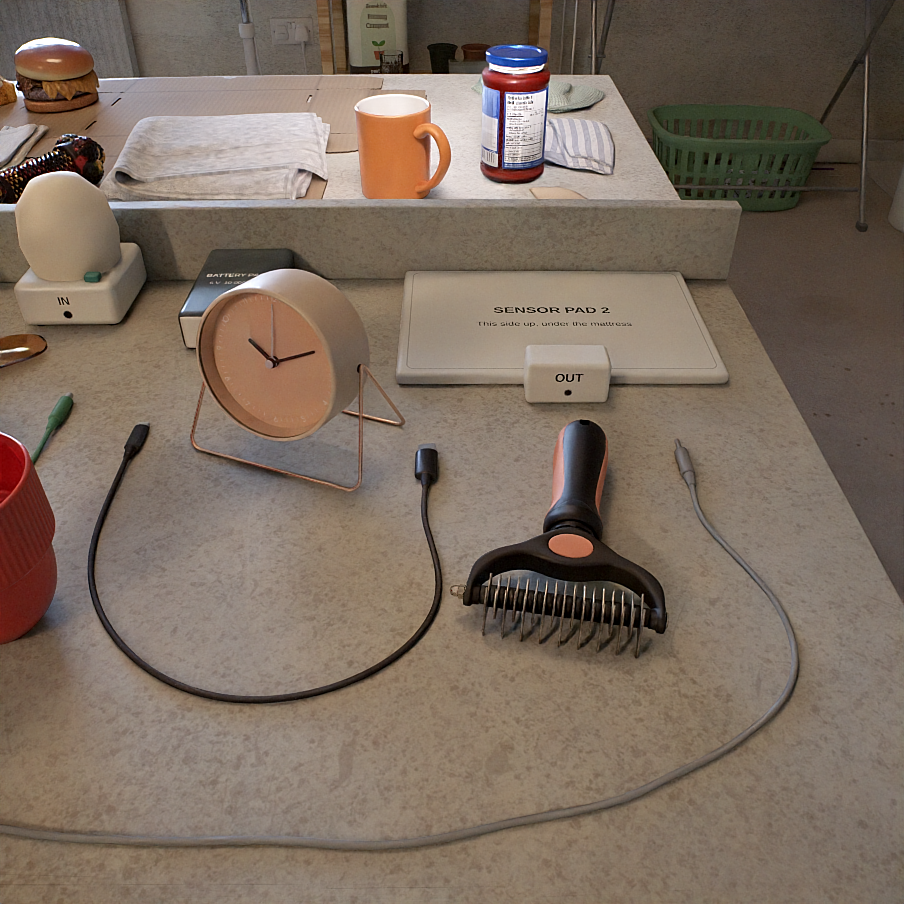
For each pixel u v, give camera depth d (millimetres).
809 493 528
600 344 647
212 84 1252
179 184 878
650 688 414
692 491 522
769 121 2845
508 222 721
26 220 635
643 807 365
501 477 540
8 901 330
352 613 451
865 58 2550
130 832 354
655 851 349
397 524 506
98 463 550
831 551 488
